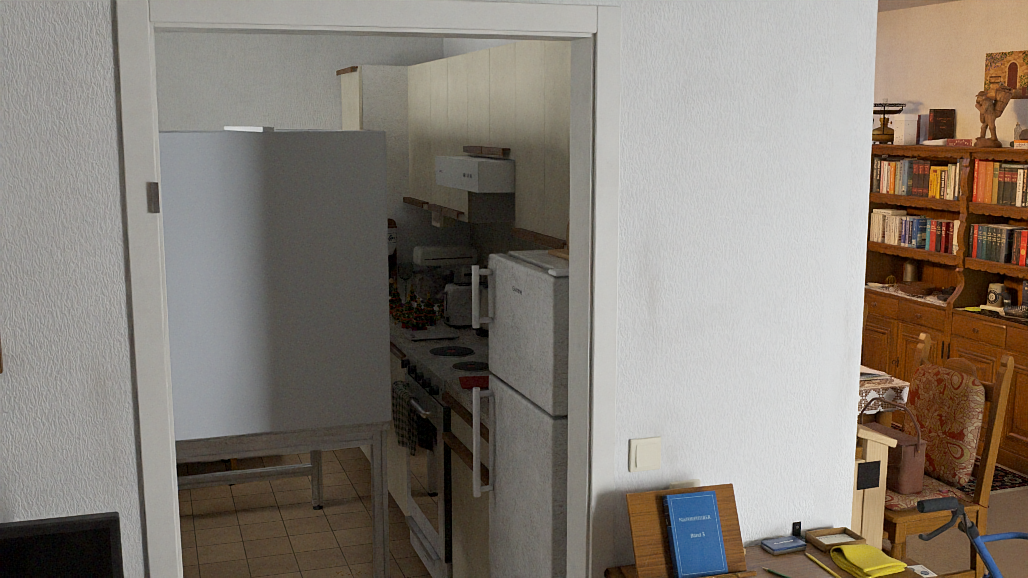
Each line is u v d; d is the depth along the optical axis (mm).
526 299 2836
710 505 2421
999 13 5980
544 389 2739
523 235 3631
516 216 3794
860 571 2445
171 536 2161
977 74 6174
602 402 2438
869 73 2556
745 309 2541
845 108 2549
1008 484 5326
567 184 3313
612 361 2430
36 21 1948
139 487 2139
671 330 2484
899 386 4321
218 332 3350
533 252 3139
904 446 3803
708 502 2422
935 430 3997
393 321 4947
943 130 6344
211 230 3295
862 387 4298
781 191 2525
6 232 1986
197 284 3305
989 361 5689
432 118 4842
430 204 4845
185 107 5432
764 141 2489
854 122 2563
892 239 6537
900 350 6405
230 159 3283
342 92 5625
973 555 3885
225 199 3296
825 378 2648
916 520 3757
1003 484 5326
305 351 3454
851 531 2667
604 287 2395
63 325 2045
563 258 2999
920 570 3274
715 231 2483
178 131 4592
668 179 2422
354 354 3512
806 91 2506
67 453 2083
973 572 3886
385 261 3501
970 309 5873
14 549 1836
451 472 3874
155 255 2069
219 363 3365
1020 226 5727
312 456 4977
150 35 2017
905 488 3825
